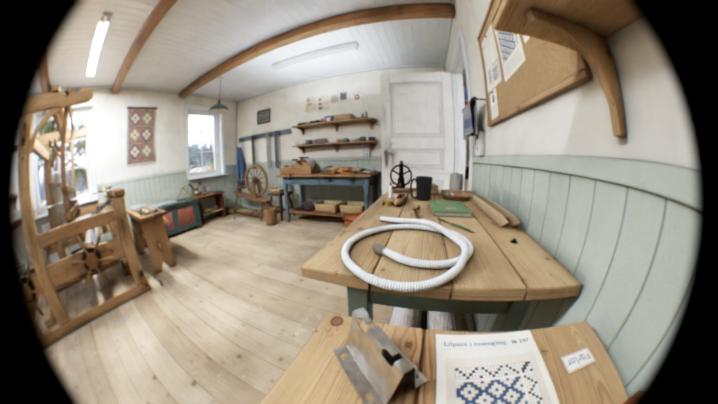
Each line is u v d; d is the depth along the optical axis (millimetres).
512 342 181
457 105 1991
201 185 3130
